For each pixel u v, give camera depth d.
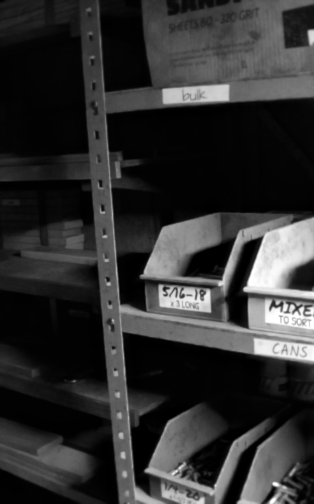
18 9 1.259
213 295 0.950
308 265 1.043
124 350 1.528
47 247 1.592
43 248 1.582
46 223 1.615
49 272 1.388
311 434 1.142
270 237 0.933
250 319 0.903
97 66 0.967
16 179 1.290
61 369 1.470
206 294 0.956
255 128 1.329
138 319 1.019
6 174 1.306
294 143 1.284
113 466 1.474
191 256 1.118
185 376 1.381
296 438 1.118
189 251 1.112
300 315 0.853
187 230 1.102
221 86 0.846
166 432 1.123
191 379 1.361
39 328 1.718
